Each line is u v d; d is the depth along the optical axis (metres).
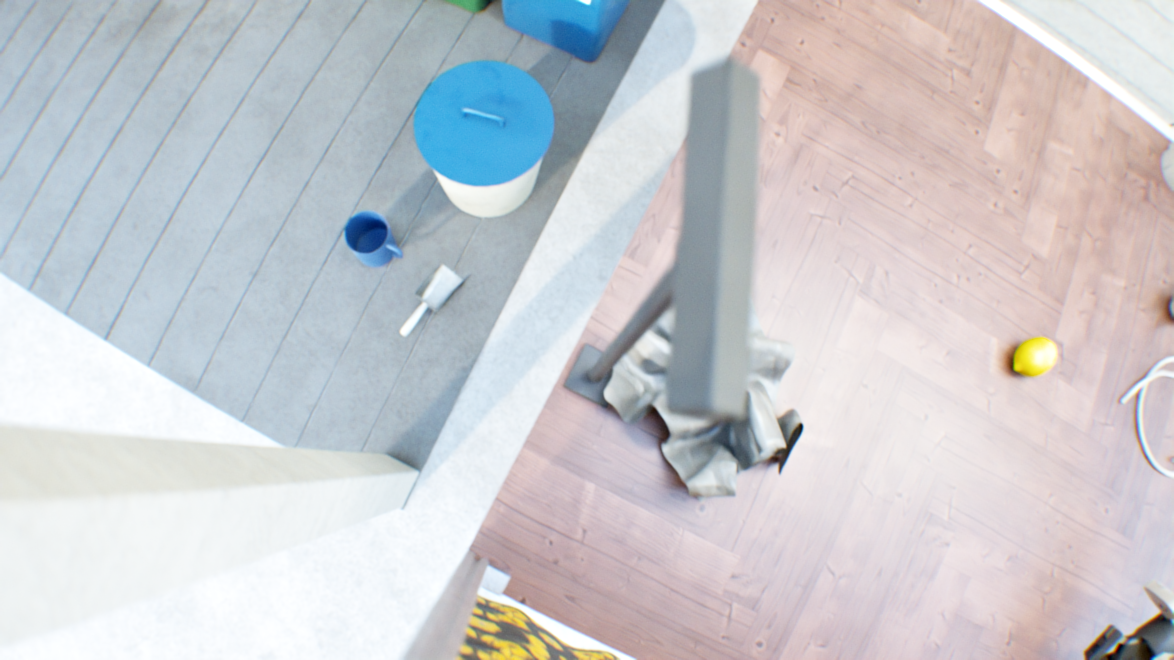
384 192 1.679
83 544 0.333
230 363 1.577
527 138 1.437
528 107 1.449
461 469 1.593
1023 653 0.896
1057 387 0.969
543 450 0.889
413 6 1.772
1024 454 0.946
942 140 1.019
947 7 1.068
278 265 1.626
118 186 1.620
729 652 0.865
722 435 0.905
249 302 1.605
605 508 0.883
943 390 0.950
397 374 1.609
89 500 0.327
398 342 1.622
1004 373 0.964
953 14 1.067
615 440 0.899
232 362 1.578
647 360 0.889
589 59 1.766
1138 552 0.938
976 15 1.072
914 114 1.022
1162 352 1.000
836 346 0.946
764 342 0.873
